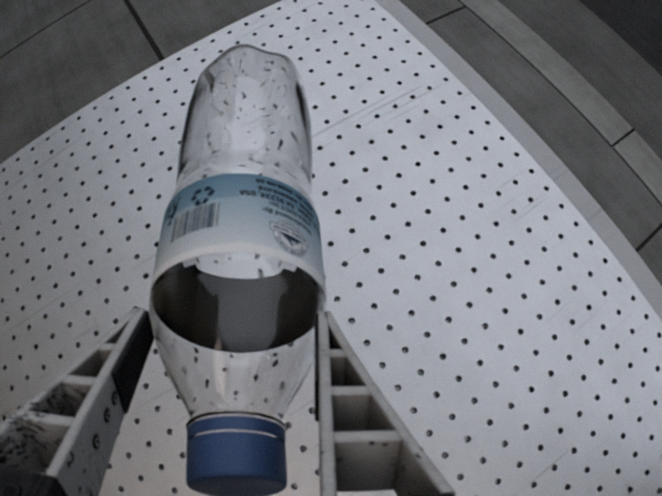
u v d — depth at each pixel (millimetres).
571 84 1525
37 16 1832
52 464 82
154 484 403
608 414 407
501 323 449
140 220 509
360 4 620
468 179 510
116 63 1654
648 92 1512
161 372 445
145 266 488
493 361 436
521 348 439
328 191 511
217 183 162
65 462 84
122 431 423
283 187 170
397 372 437
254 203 158
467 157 522
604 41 1610
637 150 1416
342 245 487
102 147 550
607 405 410
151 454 414
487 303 458
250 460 118
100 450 102
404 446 96
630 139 1433
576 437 402
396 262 478
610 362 427
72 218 515
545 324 446
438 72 568
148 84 584
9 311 474
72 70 1663
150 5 1773
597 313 447
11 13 1869
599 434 400
